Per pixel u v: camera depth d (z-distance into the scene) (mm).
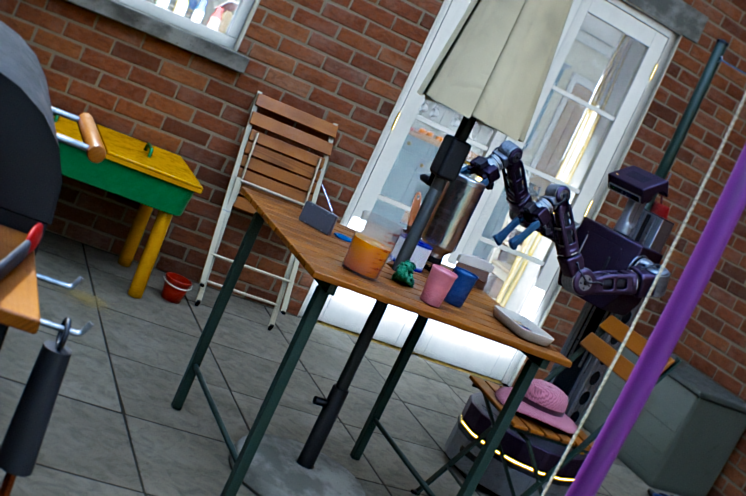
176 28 4247
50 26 4114
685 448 4751
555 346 5506
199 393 3402
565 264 3355
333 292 2452
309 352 4450
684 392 4764
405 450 3777
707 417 4733
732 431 4827
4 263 1021
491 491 3755
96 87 4267
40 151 1232
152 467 2716
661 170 3977
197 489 2714
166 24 4226
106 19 4186
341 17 4532
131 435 2848
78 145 1429
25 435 1079
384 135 4815
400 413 4191
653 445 4829
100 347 3383
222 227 4377
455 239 3094
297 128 4631
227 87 4460
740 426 4835
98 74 4251
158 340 3719
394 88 4725
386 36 4632
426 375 4957
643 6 5020
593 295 3635
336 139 4711
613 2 4997
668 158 3967
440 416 4402
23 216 1252
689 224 5559
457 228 3082
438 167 2844
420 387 4705
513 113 2718
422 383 4787
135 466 2677
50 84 4192
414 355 5327
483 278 3226
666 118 5285
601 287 3409
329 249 2742
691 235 5587
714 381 5254
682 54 5195
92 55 4214
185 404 3256
